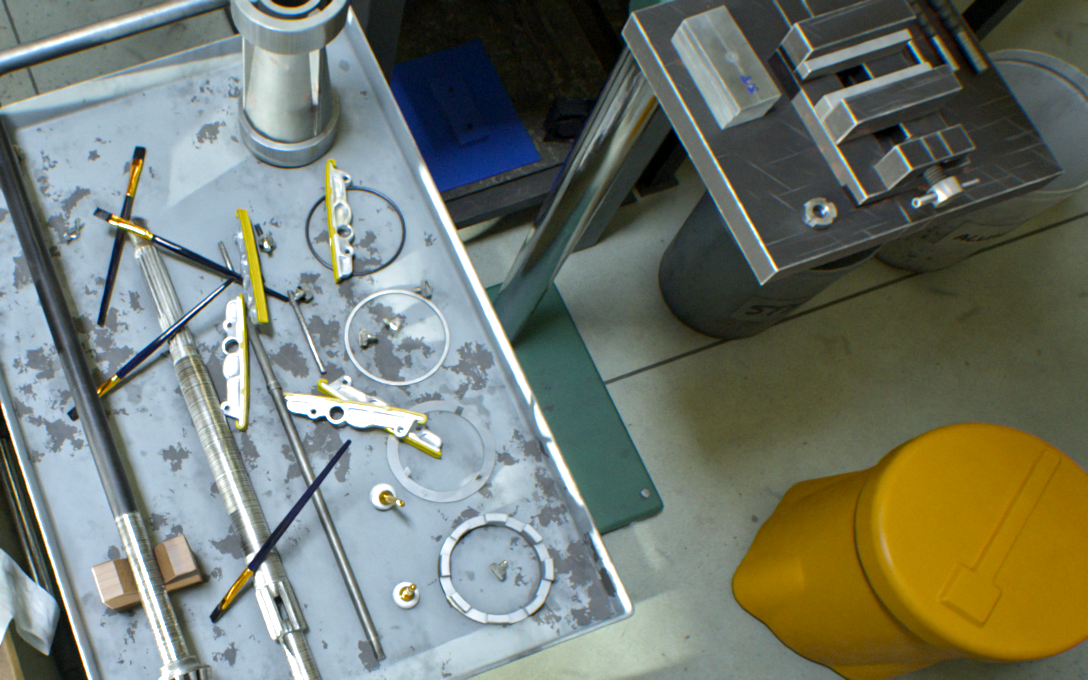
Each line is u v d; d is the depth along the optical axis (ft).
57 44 2.886
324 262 2.759
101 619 2.507
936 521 4.115
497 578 2.525
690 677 5.233
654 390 5.657
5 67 2.884
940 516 4.120
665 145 5.641
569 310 5.786
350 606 2.518
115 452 2.398
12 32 6.278
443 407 2.655
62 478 2.604
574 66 5.686
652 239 5.909
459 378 2.682
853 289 5.828
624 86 3.292
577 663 5.250
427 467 2.616
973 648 4.000
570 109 5.312
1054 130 5.329
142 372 2.683
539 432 2.586
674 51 2.554
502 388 2.675
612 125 3.473
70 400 2.661
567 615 2.514
